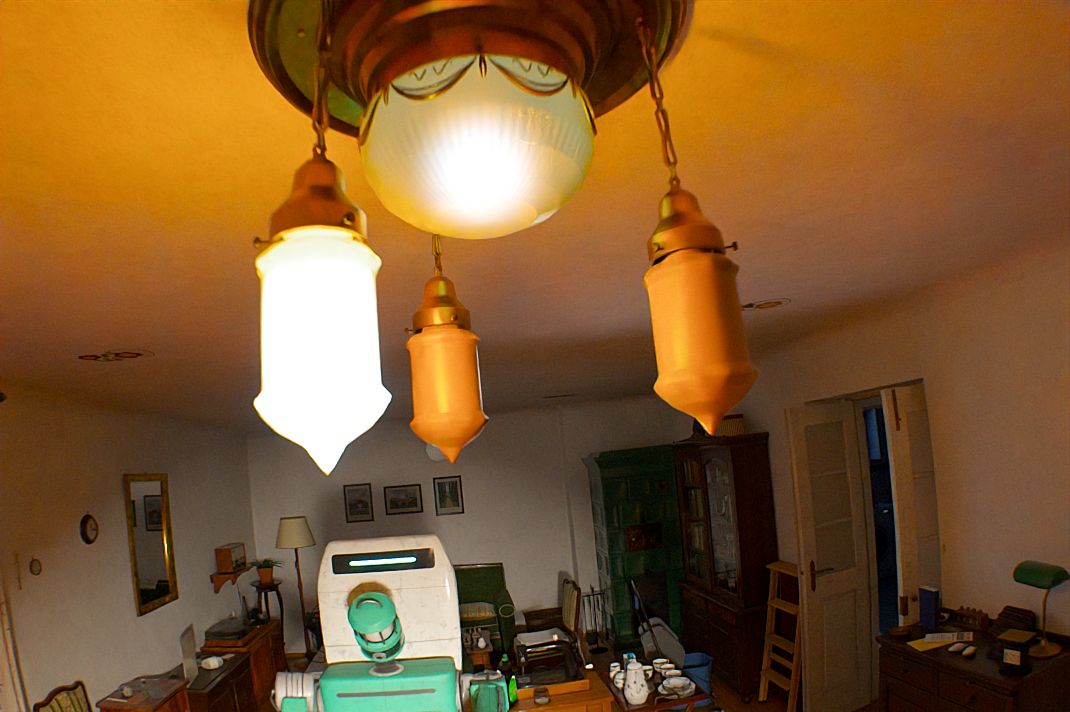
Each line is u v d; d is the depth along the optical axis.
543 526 6.286
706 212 1.340
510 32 0.550
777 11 0.646
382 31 0.554
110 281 1.286
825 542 3.376
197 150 0.820
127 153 0.777
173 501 4.105
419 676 1.535
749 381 0.550
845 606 3.332
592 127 0.607
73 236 1.002
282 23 0.568
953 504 2.297
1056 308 1.694
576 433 6.224
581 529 6.083
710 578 4.408
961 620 2.089
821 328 3.126
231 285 1.473
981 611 2.002
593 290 1.948
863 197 1.278
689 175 1.135
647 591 5.483
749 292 2.156
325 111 0.480
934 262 1.888
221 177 0.918
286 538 5.515
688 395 0.552
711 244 0.566
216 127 0.772
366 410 0.423
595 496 5.883
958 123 0.912
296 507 5.988
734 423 4.229
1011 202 1.301
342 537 6.006
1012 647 1.559
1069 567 1.631
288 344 0.406
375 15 0.543
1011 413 1.952
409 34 0.546
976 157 1.048
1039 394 1.803
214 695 3.259
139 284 1.346
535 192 0.599
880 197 1.279
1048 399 1.759
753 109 0.890
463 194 0.578
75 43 0.520
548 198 0.620
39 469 2.496
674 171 0.610
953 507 2.297
